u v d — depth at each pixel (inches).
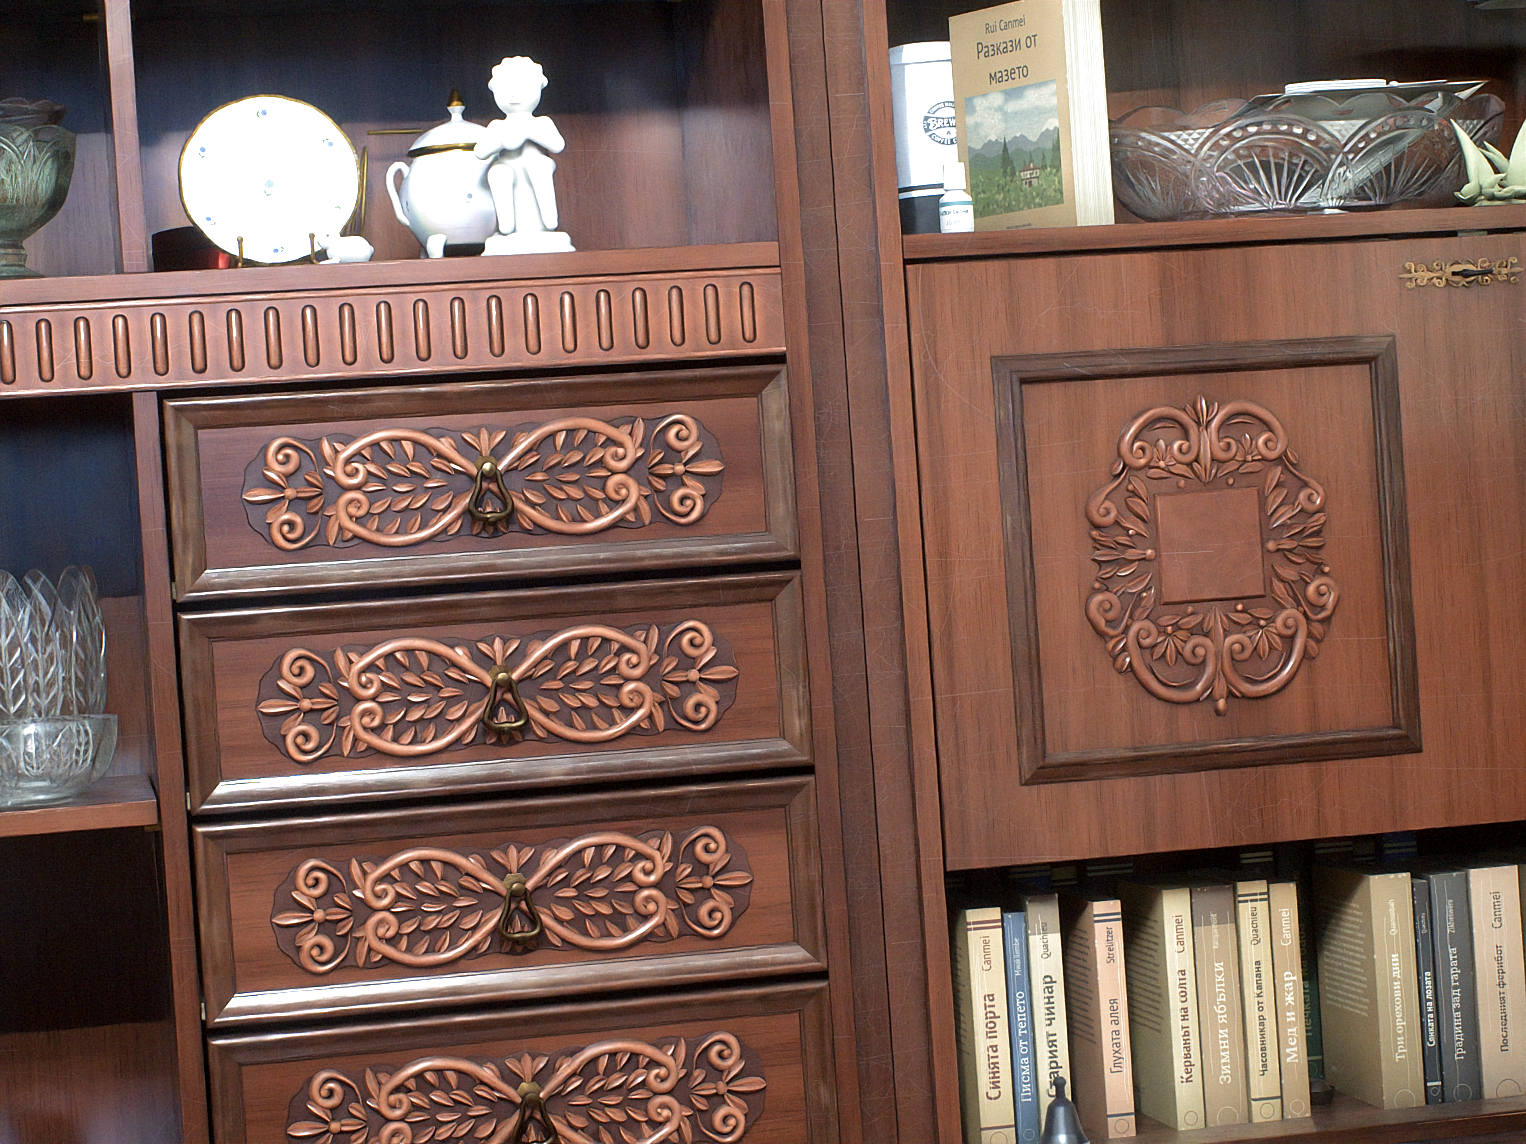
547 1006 94.34
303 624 93.13
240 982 92.97
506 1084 94.19
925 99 105.42
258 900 93.07
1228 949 101.40
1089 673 97.97
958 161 103.30
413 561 93.78
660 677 95.26
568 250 96.34
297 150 98.60
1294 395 99.23
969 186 103.00
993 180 102.18
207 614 92.39
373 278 93.86
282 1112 93.19
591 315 95.10
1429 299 100.07
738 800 95.53
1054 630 97.76
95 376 92.39
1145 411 98.08
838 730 96.89
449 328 94.31
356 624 93.46
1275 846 108.36
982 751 97.33
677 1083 95.33
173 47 106.60
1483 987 102.74
